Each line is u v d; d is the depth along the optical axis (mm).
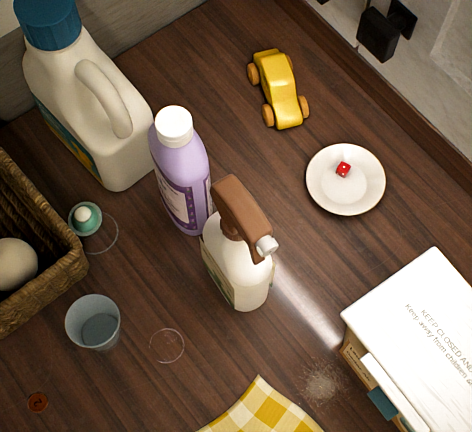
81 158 974
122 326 920
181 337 915
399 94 991
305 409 881
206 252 866
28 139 1026
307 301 935
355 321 781
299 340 915
